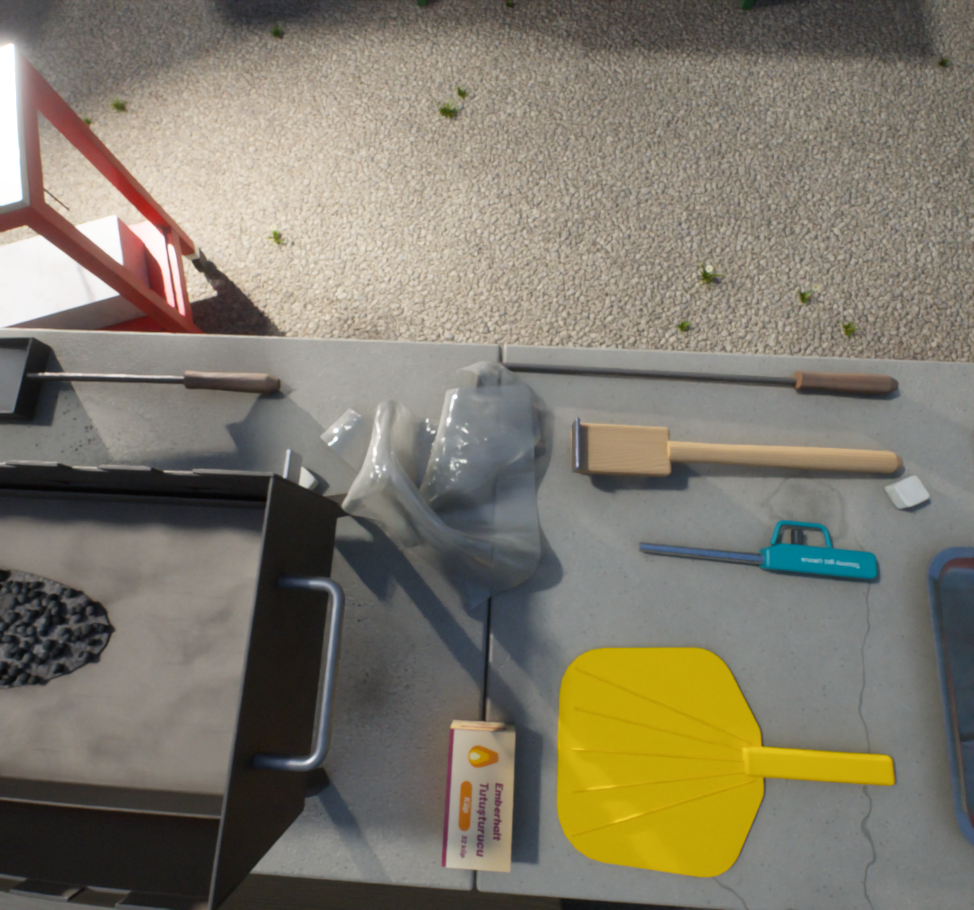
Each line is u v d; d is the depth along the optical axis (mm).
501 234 1607
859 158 1633
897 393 630
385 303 1565
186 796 444
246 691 340
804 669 562
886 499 601
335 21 1822
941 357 1476
